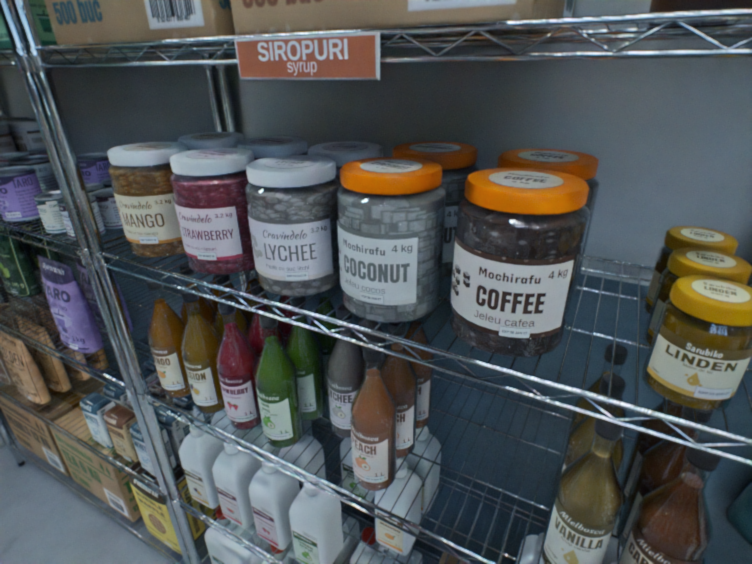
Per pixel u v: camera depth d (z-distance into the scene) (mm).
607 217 843
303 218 670
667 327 481
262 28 551
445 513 1417
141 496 1465
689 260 530
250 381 924
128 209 838
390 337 622
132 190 820
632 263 834
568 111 804
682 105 723
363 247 604
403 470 1028
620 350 710
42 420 1589
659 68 718
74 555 1653
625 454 1024
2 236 1467
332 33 484
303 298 890
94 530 1741
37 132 1447
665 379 487
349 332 868
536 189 500
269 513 1062
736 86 682
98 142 1524
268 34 525
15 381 1636
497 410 1153
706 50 345
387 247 593
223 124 1192
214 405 1011
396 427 822
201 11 585
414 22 463
